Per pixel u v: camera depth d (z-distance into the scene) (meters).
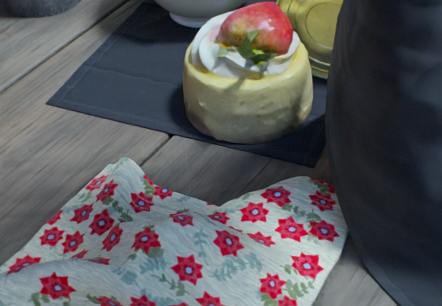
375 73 0.344
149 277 0.337
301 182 0.421
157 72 0.520
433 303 0.363
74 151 0.464
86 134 0.476
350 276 0.382
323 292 0.375
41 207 0.429
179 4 0.531
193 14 0.539
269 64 0.442
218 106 0.449
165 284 0.340
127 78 0.516
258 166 0.446
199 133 0.470
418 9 0.319
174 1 0.530
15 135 0.479
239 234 0.376
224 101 0.446
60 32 0.567
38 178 0.447
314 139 0.461
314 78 0.507
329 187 0.423
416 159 0.342
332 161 0.400
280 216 0.400
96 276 0.336
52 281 0.342
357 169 0.376
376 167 0.362
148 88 0.507
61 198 0.434
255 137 0.457
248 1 0.586
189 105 0.469
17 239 0.412
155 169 0.449
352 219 0.389
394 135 0.345
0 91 0.518
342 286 0.377
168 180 0.441
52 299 0.348
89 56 0.541
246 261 0.364
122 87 0.510
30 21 0.582
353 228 0.389
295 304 0.359
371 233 0.380
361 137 0.366
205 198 0.429
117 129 0.478
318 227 0.399
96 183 0.436
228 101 0.445
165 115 0.485
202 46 0.452
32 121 0.488
